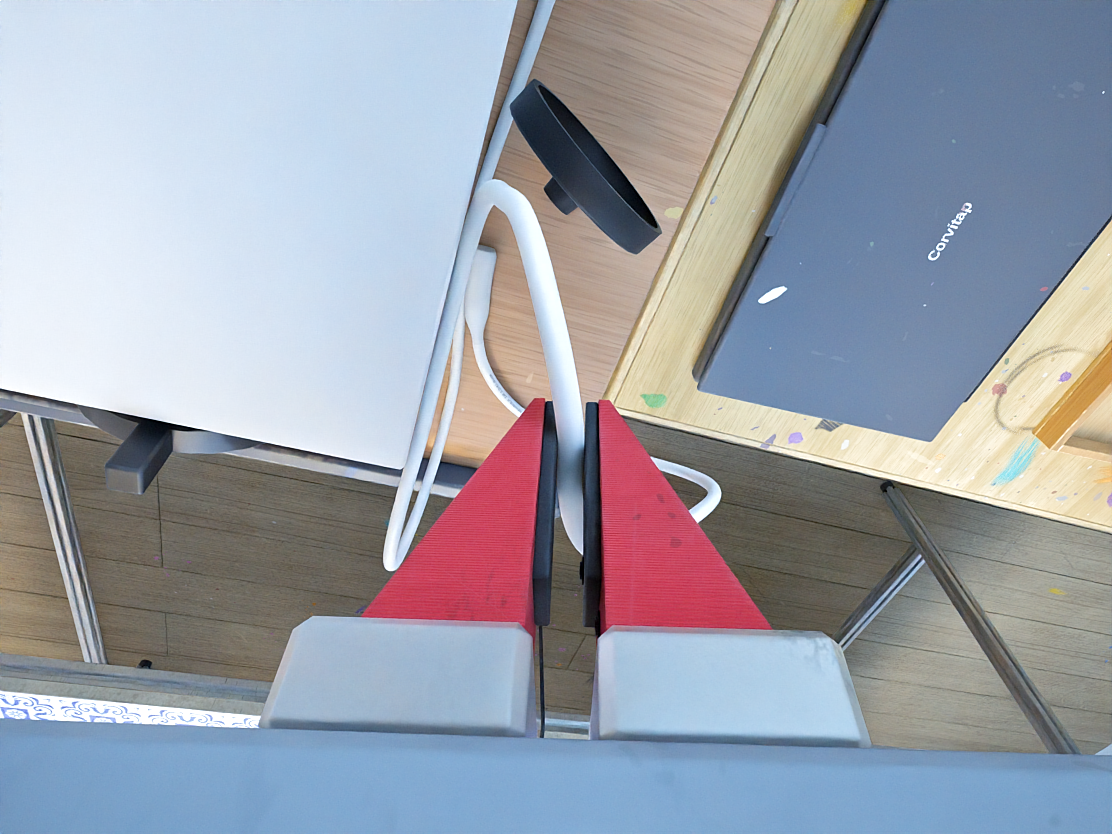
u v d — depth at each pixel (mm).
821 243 413
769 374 472
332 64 103
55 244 118
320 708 55
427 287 127
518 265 219
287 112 107
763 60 374
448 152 112
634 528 76
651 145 197
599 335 237
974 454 570
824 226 406
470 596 68
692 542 74
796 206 397
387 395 142
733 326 446
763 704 55
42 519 1555
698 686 56
